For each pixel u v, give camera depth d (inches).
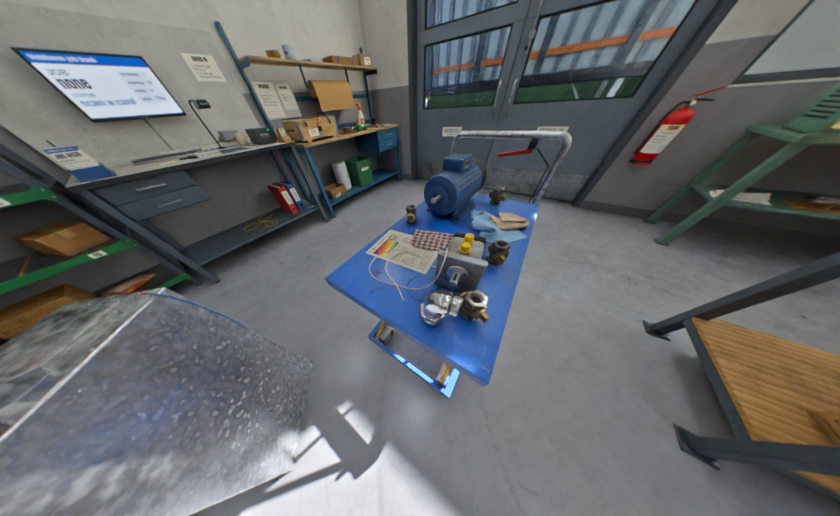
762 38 43.12
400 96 96.78
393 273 19.82
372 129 89.96
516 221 24.49
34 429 9.99
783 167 51.48
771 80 46.91
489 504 25.01
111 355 13.04
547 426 30.38
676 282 49.89
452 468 27.65
